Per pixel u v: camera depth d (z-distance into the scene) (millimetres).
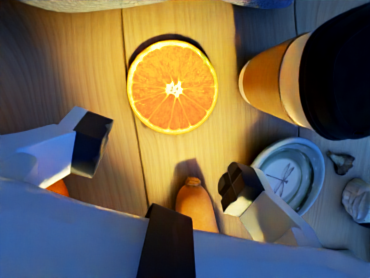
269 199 78
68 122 62
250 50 180
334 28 84
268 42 182
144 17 154
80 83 156
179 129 177
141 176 186
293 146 199
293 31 184
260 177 88
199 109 177
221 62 177
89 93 159
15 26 137
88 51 151
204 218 171
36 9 137
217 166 201
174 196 198
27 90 146
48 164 57
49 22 139
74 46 147
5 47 138
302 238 64
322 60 82
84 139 63
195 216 170
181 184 197
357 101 91
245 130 198
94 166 69
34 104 150
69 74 152
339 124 88
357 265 53
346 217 273
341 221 272
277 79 114
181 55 163
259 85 138
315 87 88
